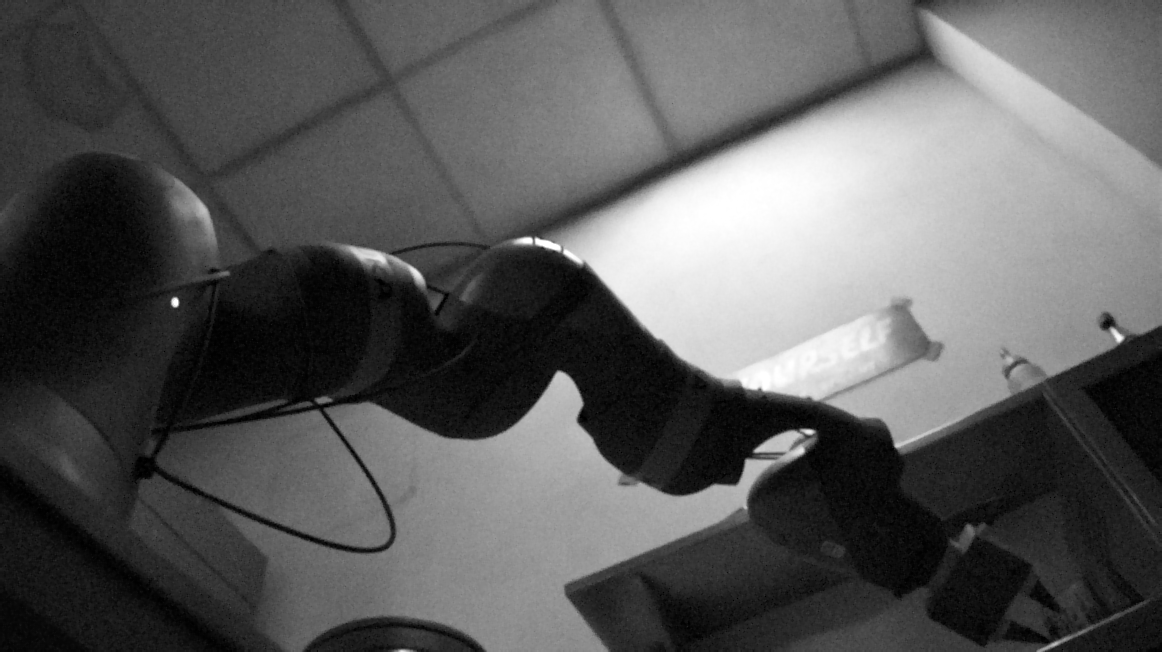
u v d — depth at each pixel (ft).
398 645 3.979
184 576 1.054
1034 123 6.533
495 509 6.058
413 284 2.682
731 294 6.725
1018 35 6.771
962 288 5.698
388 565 6.087
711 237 7.422
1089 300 5.134
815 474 3.093
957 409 4.993
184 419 2.315
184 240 1.961
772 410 3.094
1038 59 6.392
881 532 3.031
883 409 5.242
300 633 5.935
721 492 5.314
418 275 2.752
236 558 6.175
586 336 2.971
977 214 6.176
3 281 1.619
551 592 5.292
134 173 1.961
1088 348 4.879
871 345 5.673
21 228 1.730
